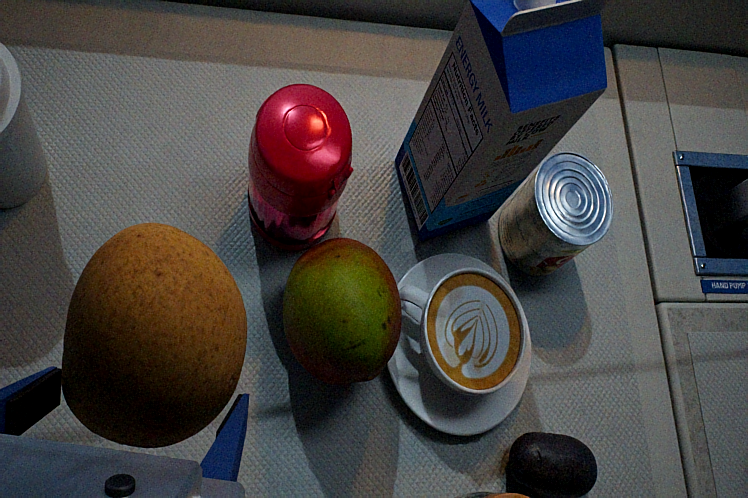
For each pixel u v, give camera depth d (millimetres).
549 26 417
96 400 198
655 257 680
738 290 689
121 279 187
